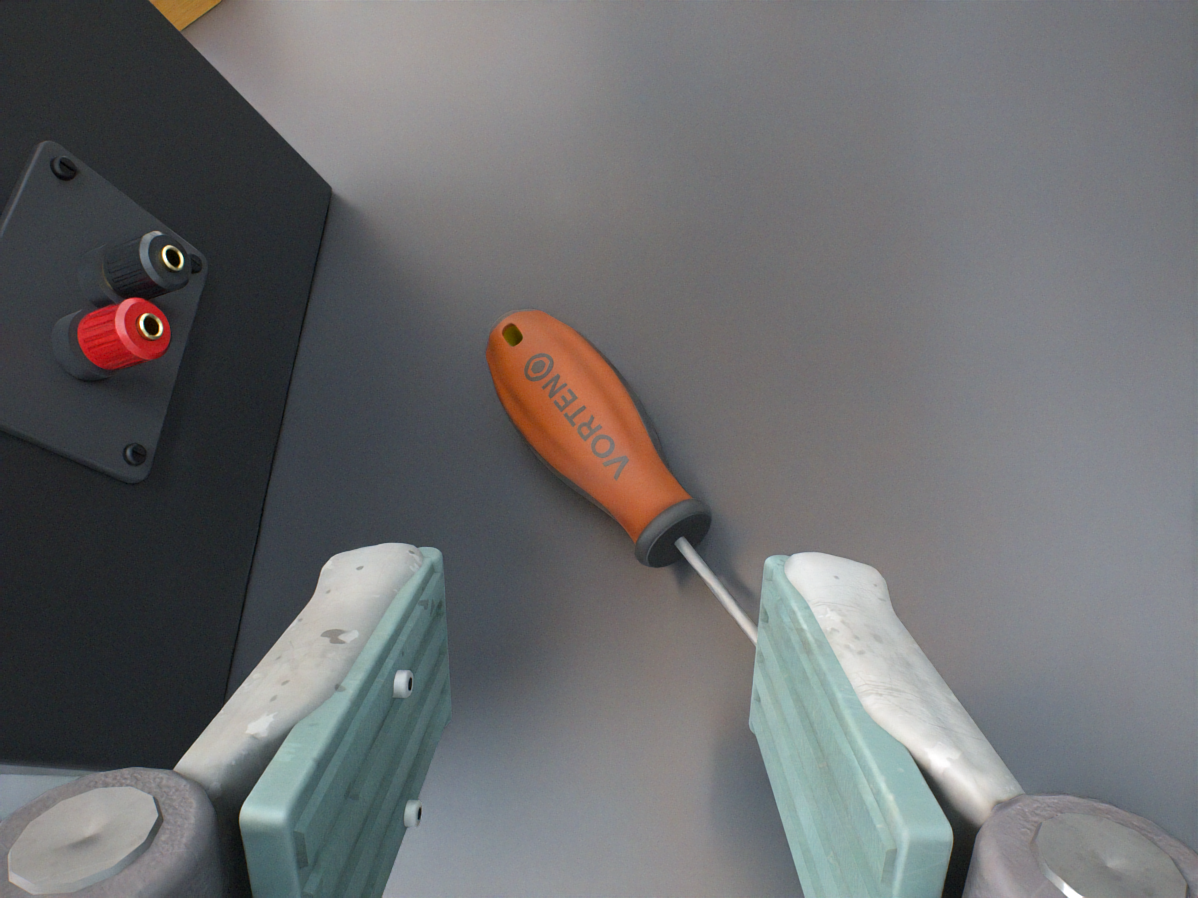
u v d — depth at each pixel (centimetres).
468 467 20.0
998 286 16.3
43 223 17.0
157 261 17.2
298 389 23.9
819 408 16.8
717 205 20.3
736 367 18.1
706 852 14.1
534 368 17.0
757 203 19.8
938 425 15.6
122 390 18.3
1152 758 12.1
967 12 19.7
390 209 25.9
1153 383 14.3
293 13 35.0
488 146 25.2
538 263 22.0
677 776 14.9
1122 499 13.8
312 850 5.4
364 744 6.5
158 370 19.3
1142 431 14.1
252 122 24.2
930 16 20.1
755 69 21.8
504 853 15.6
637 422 16.3
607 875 14.6
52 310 16.9
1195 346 14.3
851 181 18.9
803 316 17.9
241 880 5.9
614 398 16.5
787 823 7.8
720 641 15.6
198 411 20.6
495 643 17.6
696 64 22.9
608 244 21.3
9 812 21.5
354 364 23.4
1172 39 17.0
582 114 24.0
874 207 18.4
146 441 18.7
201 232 21.6
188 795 5.1
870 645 7.1
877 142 19.1
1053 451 14.6
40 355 16.5
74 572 16.8
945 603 14.2
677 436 17.9
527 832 15.6
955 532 14.7
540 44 26.4
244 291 22.9
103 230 18.4
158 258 17.3
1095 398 14.6
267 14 36.1
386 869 7.2
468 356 21.6
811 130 20.1
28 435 16.0
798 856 7.3
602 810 15.2
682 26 23.8
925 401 16.0
